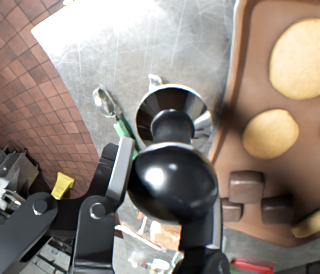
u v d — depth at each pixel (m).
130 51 0.118
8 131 2.133
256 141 0.072
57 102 1.221
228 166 0.140
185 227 0.055
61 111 1.305
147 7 0.057
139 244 0.780
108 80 0.179
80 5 0.088
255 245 0.172
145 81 0.145
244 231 0.172
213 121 0.116
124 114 0.220
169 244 0.338
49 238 0.066
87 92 0.222
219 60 0.054
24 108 1.507
